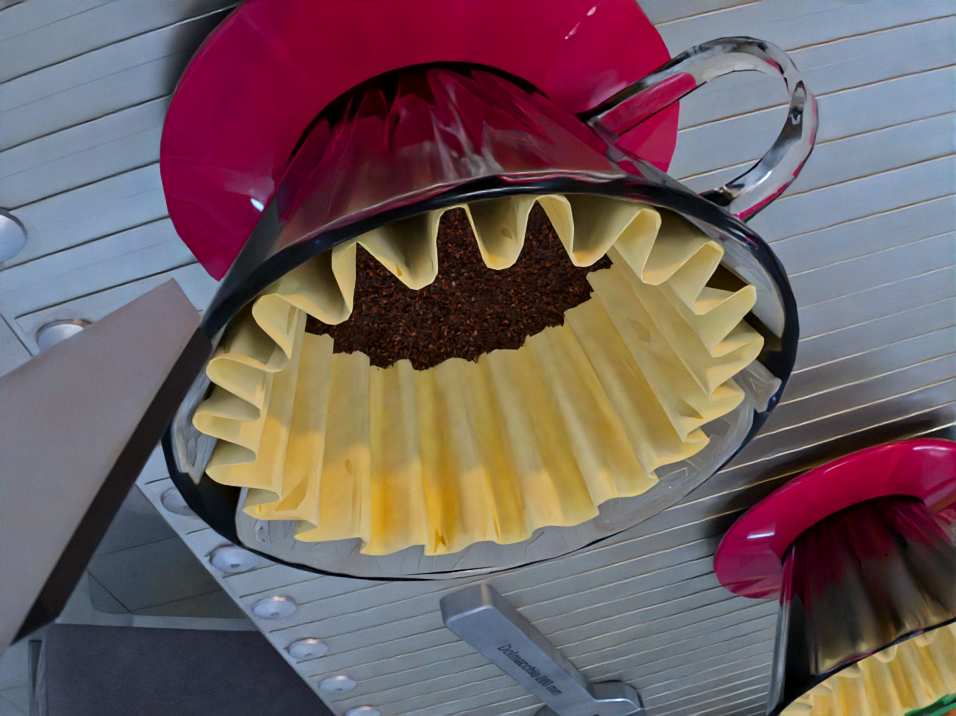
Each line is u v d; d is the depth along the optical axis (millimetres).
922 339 360
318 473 225
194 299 282
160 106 233
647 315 234
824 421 388
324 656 458
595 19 222
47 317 275
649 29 228
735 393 218
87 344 54
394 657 470
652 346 230
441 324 242
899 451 393
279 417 217
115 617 1441
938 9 252
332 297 180
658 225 176
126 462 53
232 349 183
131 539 1814
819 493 401
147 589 1950
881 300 340
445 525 248
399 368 250
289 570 396
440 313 241
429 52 218
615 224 176
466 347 253
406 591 426
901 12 251
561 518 243
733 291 194
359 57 216
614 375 238
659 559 445
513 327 250
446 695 515
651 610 483
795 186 292
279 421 217
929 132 284
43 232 254
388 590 421
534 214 223
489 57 222
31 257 259
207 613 2058
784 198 294
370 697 500
